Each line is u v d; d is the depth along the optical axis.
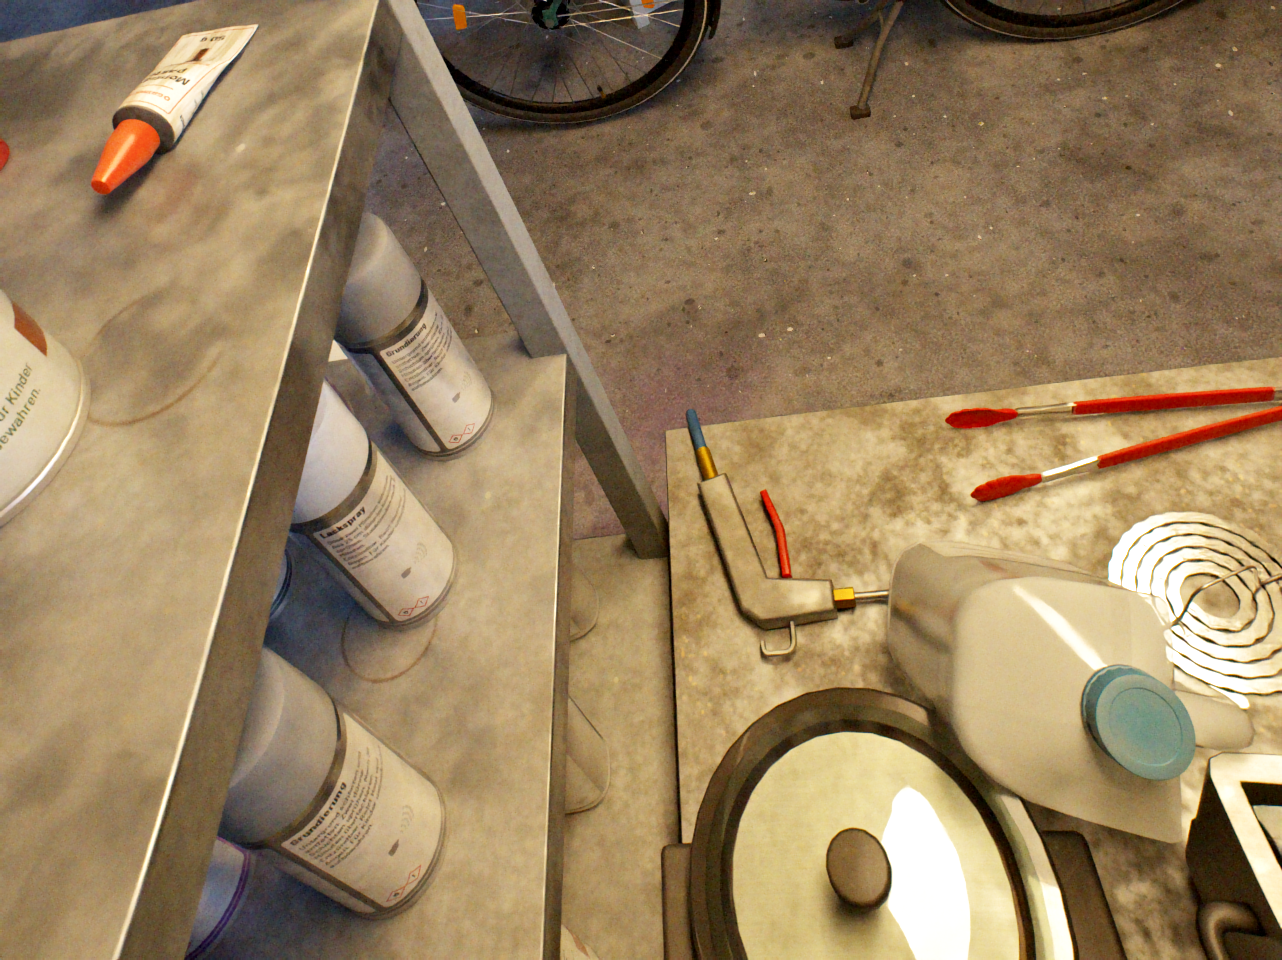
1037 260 2.045
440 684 0.648
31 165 0.527
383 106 0.531
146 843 0.295
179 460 0.379
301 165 0.474
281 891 0.597
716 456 0.965
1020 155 2.226
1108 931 0.605
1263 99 2.168
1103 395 0.914
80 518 0.373
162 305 0.436
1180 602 0.791
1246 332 1.847
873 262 2.135
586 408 0.841
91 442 0.396
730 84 2.601
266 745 0.454
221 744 0.326
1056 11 2.484
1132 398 0.883
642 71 2.721
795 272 2.166
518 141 2.660
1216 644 0.774
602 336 2.181
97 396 0.410
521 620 0.661
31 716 0.329
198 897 0.308
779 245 2.224
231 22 0.572
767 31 2.701
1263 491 0.834
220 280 0.437
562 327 0.781
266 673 0.474
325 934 0.579
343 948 0.572
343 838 0.509
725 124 2.511
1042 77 2.357
